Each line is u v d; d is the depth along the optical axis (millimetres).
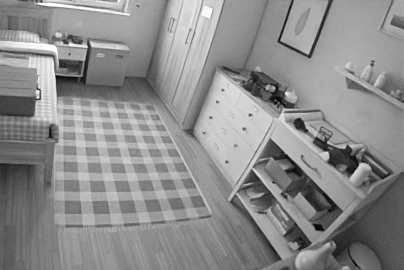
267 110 1838
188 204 1926
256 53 2566
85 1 3466
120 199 1891
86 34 3581
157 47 3678
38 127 1707
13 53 2675
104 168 2176
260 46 2512
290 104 1896
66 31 3498
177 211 1849
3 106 1656
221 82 2447
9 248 1354
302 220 1334
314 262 687
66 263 1347
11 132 1682
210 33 2490
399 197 1075
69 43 3266
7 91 1669
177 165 2355
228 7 2337
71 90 3327
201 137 2687
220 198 2024
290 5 2106
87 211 1737
